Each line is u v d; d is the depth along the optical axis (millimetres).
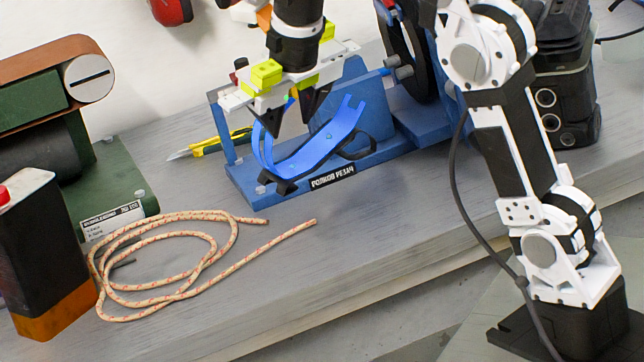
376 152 2120
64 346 1908
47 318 1919
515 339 1740
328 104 2095
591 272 1683
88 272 1963
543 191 1634
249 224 2070
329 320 1942
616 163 1976
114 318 1925
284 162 1903
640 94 2121
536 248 1635
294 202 2093
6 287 1911
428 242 1926
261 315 1887
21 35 2334
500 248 1986
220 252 2006
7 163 2164
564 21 1934
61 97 2129
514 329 1758
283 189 1867
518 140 1604
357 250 1939
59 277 1925
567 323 1658
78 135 2268
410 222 1968
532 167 1621
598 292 1646
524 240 1639
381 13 2098
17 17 2321
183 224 2116
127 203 2147
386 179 2086
